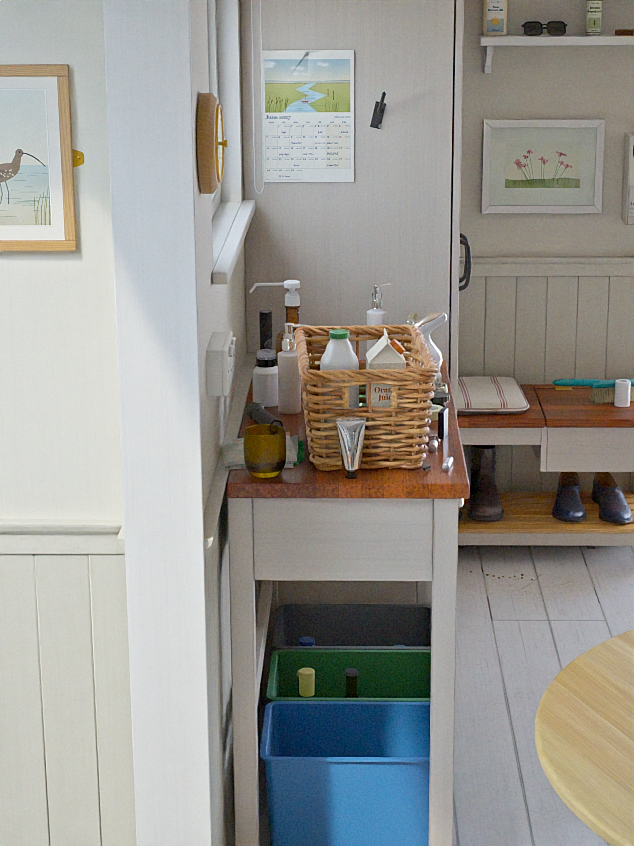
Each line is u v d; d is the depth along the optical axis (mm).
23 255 2836
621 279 5243
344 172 3948
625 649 2659
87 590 2991
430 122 3915
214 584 3113
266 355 3628
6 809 3115
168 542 2853
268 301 4041
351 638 4138
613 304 5265
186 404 2786
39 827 3124
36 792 3104
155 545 2856
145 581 2874
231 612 3230
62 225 2809
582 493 5397
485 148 5126
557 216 5202
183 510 2837
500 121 5103
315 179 3954
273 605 4144
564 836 3606
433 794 3325
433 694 3266
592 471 5036
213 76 3803
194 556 2859
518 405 5004
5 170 2786
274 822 3426
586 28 4981
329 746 3629
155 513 2840
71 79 2753
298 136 3928
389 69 3884
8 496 2955
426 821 3415
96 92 2758
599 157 5125
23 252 2835
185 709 2938
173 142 2668
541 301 5268
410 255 4002
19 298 2857
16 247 2816
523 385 5323
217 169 2877
